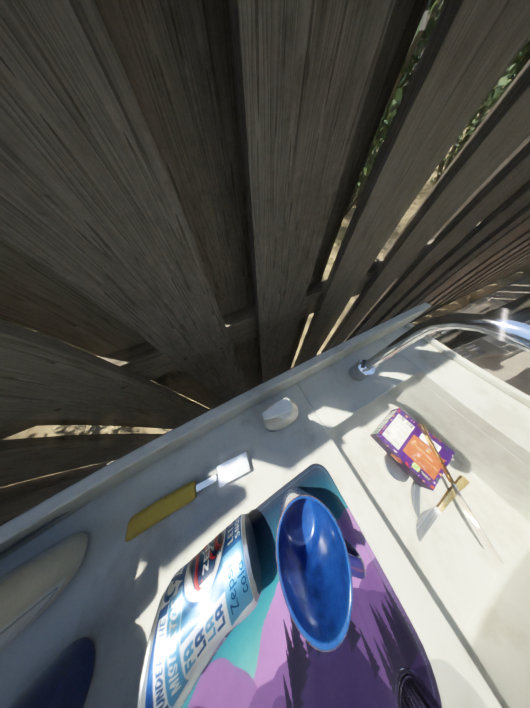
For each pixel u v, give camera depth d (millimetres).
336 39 149
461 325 213
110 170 136
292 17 134
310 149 183
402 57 222
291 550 253
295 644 234
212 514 286
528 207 649
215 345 370
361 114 233
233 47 136
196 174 193
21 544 271
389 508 408
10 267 193
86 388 292
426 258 565
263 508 287
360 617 244
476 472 447
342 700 224
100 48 112
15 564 276
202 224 229
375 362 351
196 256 205
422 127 231
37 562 237
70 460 468
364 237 330
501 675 315
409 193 302
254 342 558
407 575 264
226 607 202
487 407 395
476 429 401
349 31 150
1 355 203
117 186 142
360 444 475
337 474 316
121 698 228
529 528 414
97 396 320
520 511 417
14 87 112
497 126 296
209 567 220
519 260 1493
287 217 223
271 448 336
